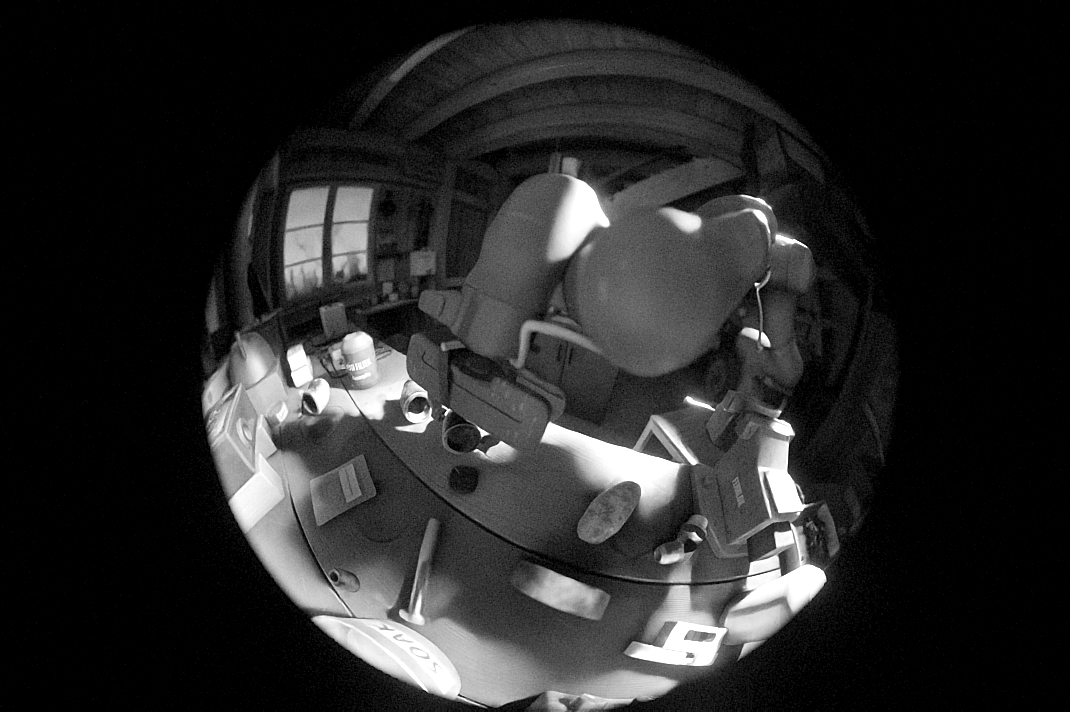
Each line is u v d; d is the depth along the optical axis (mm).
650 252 64
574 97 547
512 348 165
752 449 149
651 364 93
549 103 652
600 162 1620
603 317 87
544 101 624
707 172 739
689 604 58
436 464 211
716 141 417
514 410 193
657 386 2249
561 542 150
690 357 84
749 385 373
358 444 189
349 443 182
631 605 78
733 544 97
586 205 127
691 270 62
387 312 1706
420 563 88
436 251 1860
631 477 233
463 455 235
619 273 73
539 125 856
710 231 66
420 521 137
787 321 218
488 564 117
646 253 65
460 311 151
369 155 542
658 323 73
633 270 69
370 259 1249
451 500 173
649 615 62
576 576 115
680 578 93
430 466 205
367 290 1275
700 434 511
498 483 208
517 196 117
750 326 1585
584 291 89
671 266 63
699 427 543
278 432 102
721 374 1789
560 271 152
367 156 533
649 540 147
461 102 429
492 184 2195
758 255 81
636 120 598
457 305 150
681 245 61
